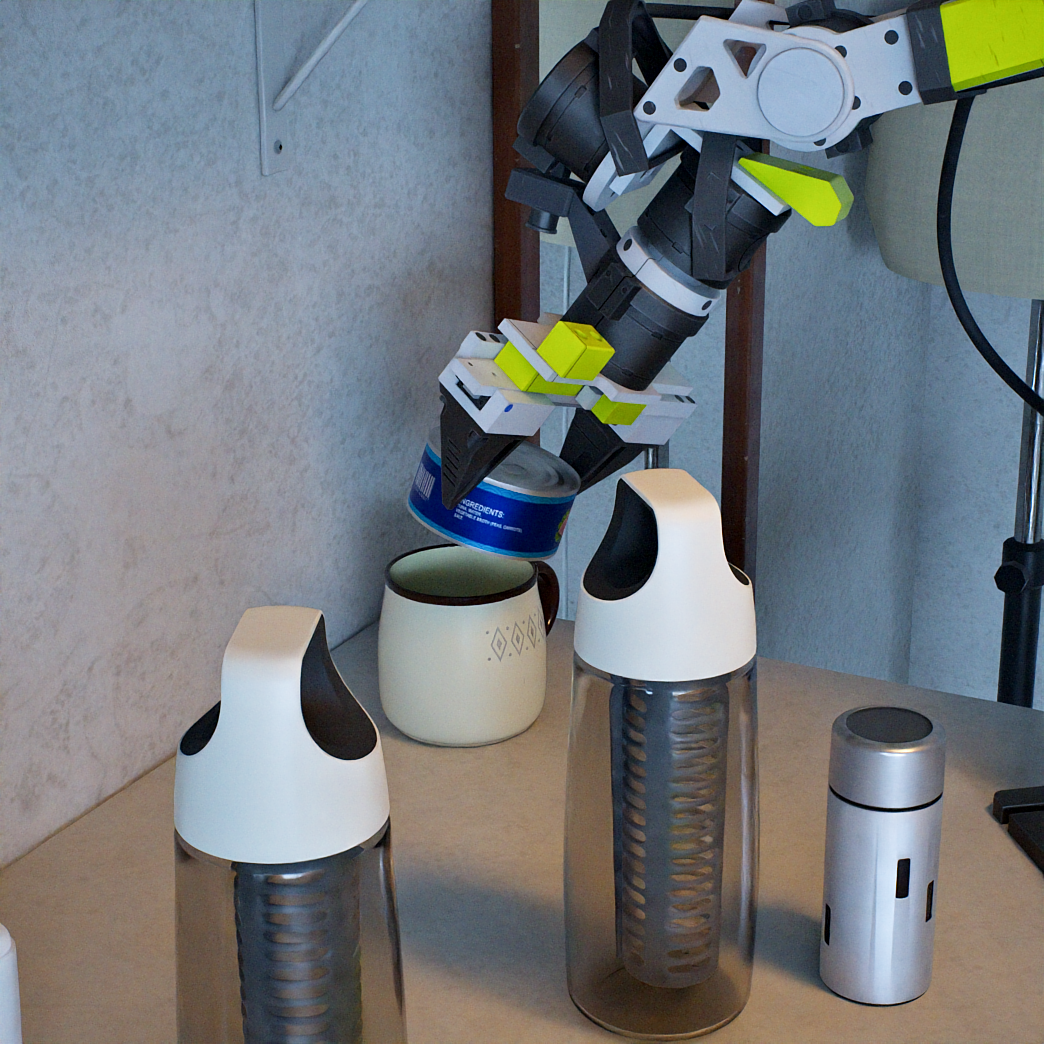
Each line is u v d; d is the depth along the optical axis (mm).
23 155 1050
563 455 1227
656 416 1207
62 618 1131
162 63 1134
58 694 1138
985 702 1292
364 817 776
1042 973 1016
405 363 1404
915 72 1033
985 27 1009
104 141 1102
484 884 1096
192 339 1194
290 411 1292
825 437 2157
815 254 2051
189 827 774
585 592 921
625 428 1205
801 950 1036
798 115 1050
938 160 1925
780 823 1154
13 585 1092
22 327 1068
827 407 2148
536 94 1107
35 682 1119
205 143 1178
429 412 1441
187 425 1202
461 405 1103
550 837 1141
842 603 2286
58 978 1017
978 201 1910
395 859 1120
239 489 1257
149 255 1149
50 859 1122
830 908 990
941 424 2438
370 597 1410
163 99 1139
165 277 1164
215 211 1195
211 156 1184
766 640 2095
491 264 1486
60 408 1103
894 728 991
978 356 2395
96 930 1057
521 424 1113
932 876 979
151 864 1116
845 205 1098
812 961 1027
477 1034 972
